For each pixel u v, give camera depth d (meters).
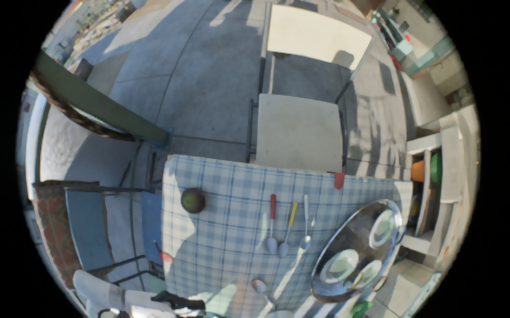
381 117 1.111
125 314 0.073
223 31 1.219
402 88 1.186
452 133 0.327
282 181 0.299
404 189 0.292
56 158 0.289
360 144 1.072
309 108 0.630
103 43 1.320
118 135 0.596
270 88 1.123
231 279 0.267
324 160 0.600
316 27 0.329
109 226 0.951
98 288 0.079
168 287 0.256
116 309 0.070
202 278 0.266
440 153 0.615
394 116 1.119
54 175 0.281
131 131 0.646
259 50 1.178
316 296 0.240
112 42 1.292
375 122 1.102
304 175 0.300
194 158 0.305
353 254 0.255
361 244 0.272
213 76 1.137
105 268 0.282
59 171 0.322
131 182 0.719
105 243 0.338
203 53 1.175
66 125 0.319
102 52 1.272
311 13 0.286
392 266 0.767
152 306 0.122
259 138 0.611
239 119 1.088
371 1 0.955
